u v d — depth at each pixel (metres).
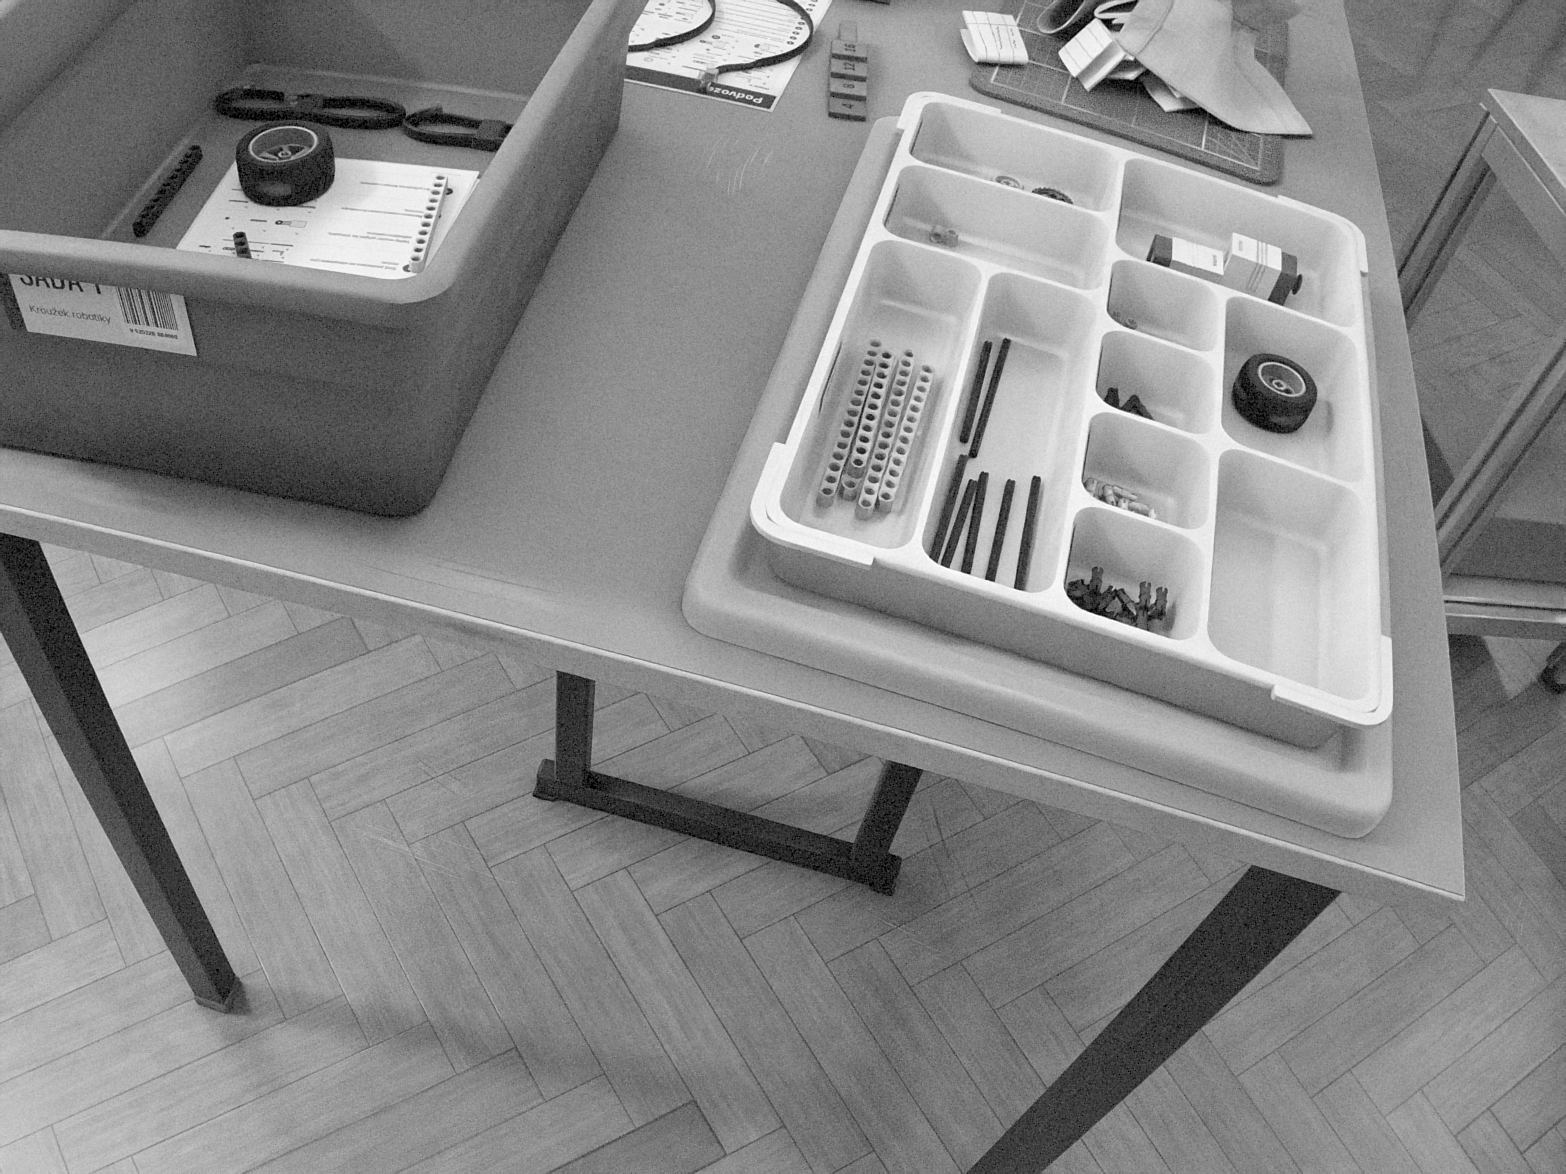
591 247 0.713
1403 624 0.603
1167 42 0.794
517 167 0.506
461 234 0.480
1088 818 1.391
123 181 0.710
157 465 0.608
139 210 0.719
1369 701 0.513
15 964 1.263
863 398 0.625
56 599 0.765
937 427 0.599
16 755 1.382
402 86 0.792
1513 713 1.496
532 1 0.730
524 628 0.576
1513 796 1.432
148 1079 1.212
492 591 0.585
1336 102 0.869
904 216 0.712
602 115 0.719
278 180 0.699
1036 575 0.576
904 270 0.660
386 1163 1.184
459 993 1.269
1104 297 0.635
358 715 1.421
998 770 0.557
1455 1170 1.202
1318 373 0.662
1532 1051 1.268
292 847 1.339
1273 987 1.299
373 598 0.585
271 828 1.349
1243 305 0.649
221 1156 1.179
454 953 1.289
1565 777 1.451
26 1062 1.214
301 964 1.277
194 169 0.741
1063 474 0.587
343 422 0.552
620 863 1.344
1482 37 2.478
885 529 0.593
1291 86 0.875
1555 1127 1.225
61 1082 1.206
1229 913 0.666
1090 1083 0.844
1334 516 0.590
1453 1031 1.278
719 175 0.755
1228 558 0.597
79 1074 1.211
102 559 1.521
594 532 0.605
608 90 0.713
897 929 1.318
